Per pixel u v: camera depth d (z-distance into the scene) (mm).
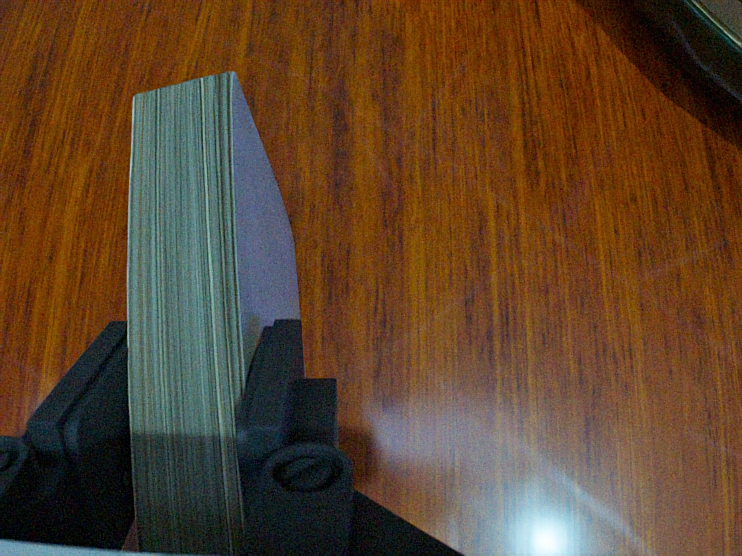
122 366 102
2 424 209
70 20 262
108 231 229
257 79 244
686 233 216
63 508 80
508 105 235
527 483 195
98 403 91
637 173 224
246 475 85
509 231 220
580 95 235
